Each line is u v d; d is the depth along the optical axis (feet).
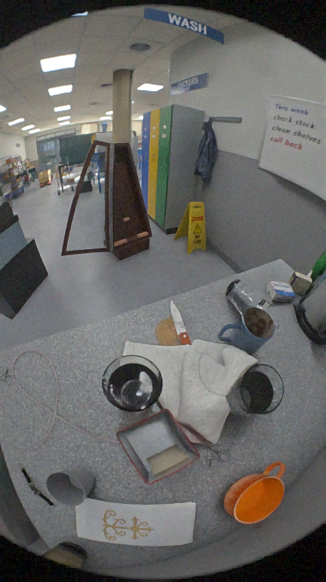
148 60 3.605
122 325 1.341
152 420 0.870
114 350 1.197
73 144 11.255
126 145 4.368
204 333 1.315
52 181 20.047
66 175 22.514
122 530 0.295
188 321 1.387
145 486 0.570
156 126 5.083
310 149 2.022
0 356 1.028
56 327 4.537
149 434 0.808
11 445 0.584
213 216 6.588
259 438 0.737
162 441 0.778
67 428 0.784
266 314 1.072
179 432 0.719
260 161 3.579
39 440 0.680
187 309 1.468
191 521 0.353
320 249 3.010
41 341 1.184
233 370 0.823
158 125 4.944
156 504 0.476
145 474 0.556
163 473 0.530
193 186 6.699
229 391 0.753
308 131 1.742
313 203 2.743
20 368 1.002
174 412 0.846
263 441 0.716
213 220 6.678
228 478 0.573
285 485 0.410
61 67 2.738
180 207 7.272
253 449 0.690
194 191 6.906
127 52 2.637
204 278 6.127
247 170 4.194
